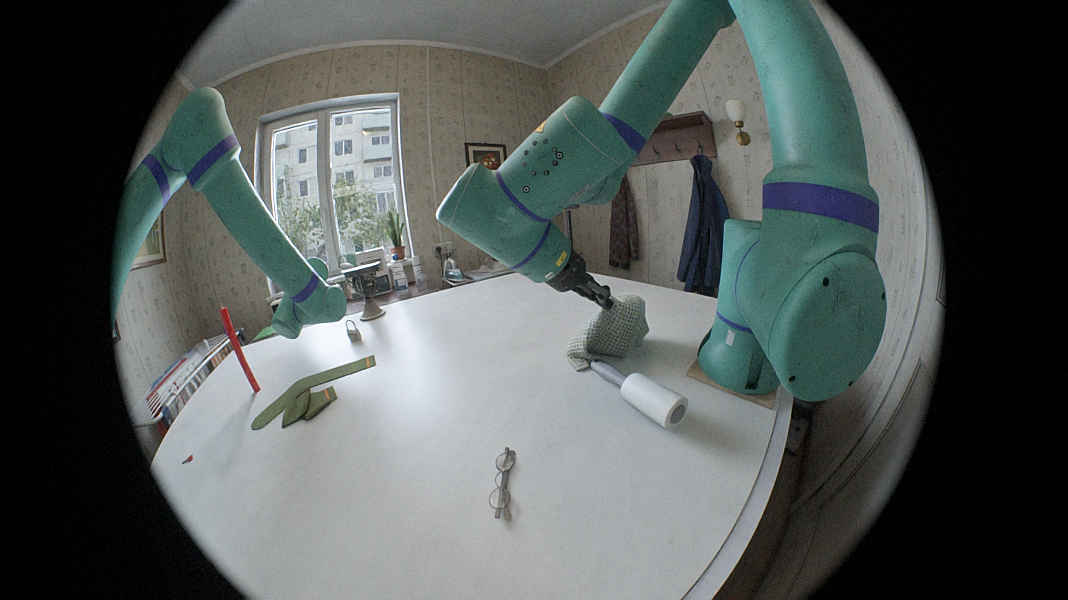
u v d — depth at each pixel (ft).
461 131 5.209
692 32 0.561
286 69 2.087
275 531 0.289
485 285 3.963
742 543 0.299
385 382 1.529
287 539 0.292
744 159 2.964
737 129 2.826
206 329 2.235
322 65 2.653
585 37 4.274
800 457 1.806
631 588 0.315
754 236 0.825
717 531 0.396
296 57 2.091
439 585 0.360
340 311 1.735
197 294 2.011
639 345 1.712
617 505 0.644
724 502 0.493
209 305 2.294
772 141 0.467
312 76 2.633
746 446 0.682
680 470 0.713
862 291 0.232
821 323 0.342
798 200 0.388
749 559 0.861
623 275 6.269
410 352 1.960
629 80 0.850
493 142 5.764
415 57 3.898
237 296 2.837
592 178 0.804
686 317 2.046
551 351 1.817
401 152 4.549
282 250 1.121
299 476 0.644
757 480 0.507
